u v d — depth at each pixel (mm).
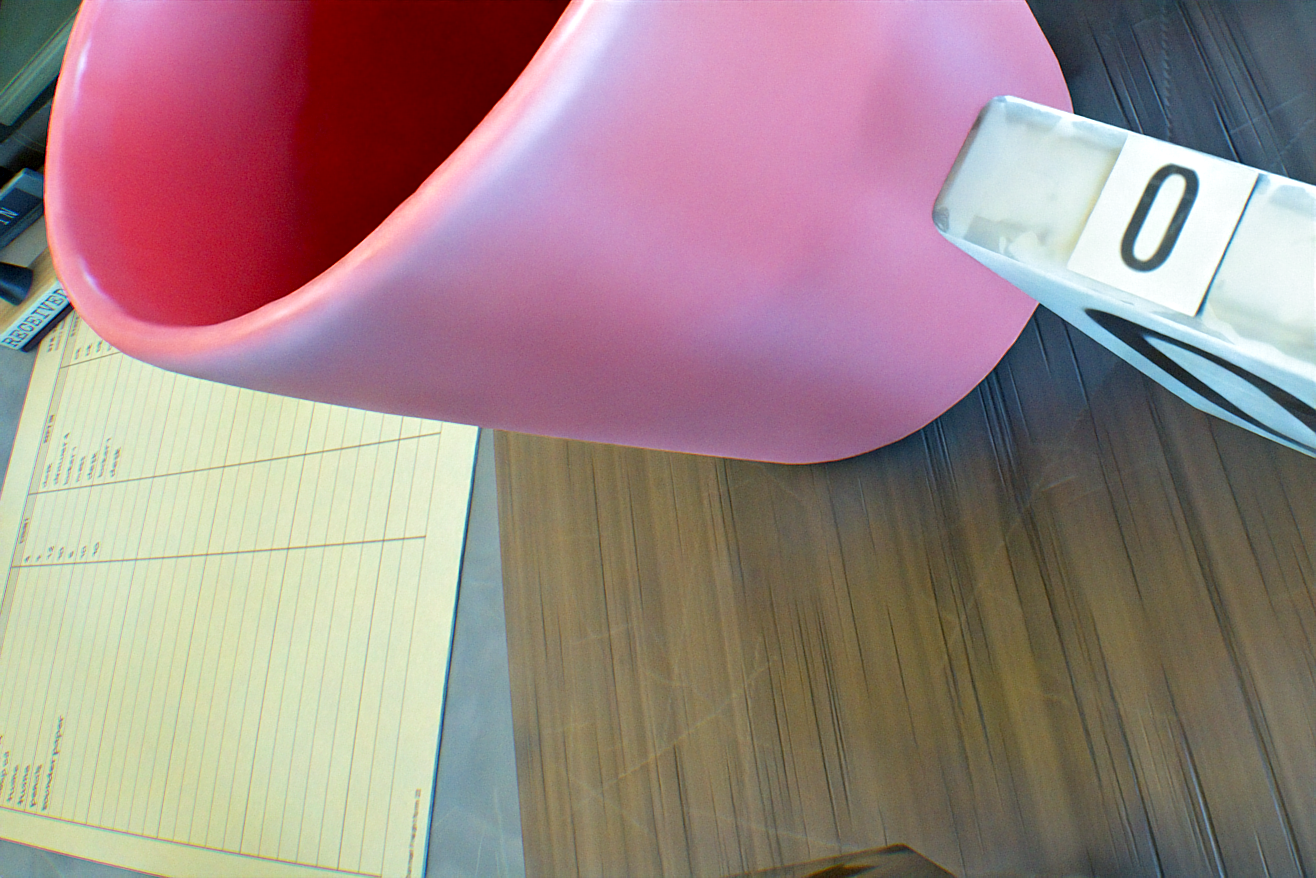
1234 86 182
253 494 401
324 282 110
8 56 583
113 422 469
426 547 348
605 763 191
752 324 139
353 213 186
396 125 199
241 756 355
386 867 308
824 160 133
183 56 177
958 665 168
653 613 198
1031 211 116
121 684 401
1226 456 161
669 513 205
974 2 156
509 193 108
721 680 187
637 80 110
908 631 174
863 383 162
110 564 432
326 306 111
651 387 141
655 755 187
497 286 115
